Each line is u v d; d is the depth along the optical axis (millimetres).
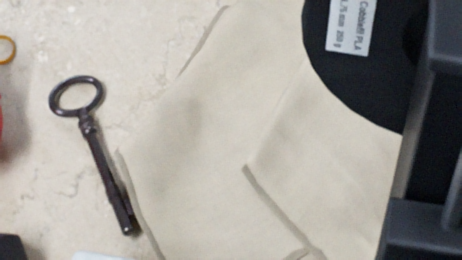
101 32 794
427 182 465
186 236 715
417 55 506
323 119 741
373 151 735
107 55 785
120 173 740
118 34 794
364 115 534
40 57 783
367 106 529
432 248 462
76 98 767
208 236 717
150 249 714
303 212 722
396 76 510
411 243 463
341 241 716
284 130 738
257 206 727
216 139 750
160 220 716
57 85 764
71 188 733
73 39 791
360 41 496
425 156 452
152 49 788
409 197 475
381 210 725
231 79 765
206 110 758
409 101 521
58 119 759
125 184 736
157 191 722
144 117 761
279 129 737
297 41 762
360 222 721
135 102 767
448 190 467
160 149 732
